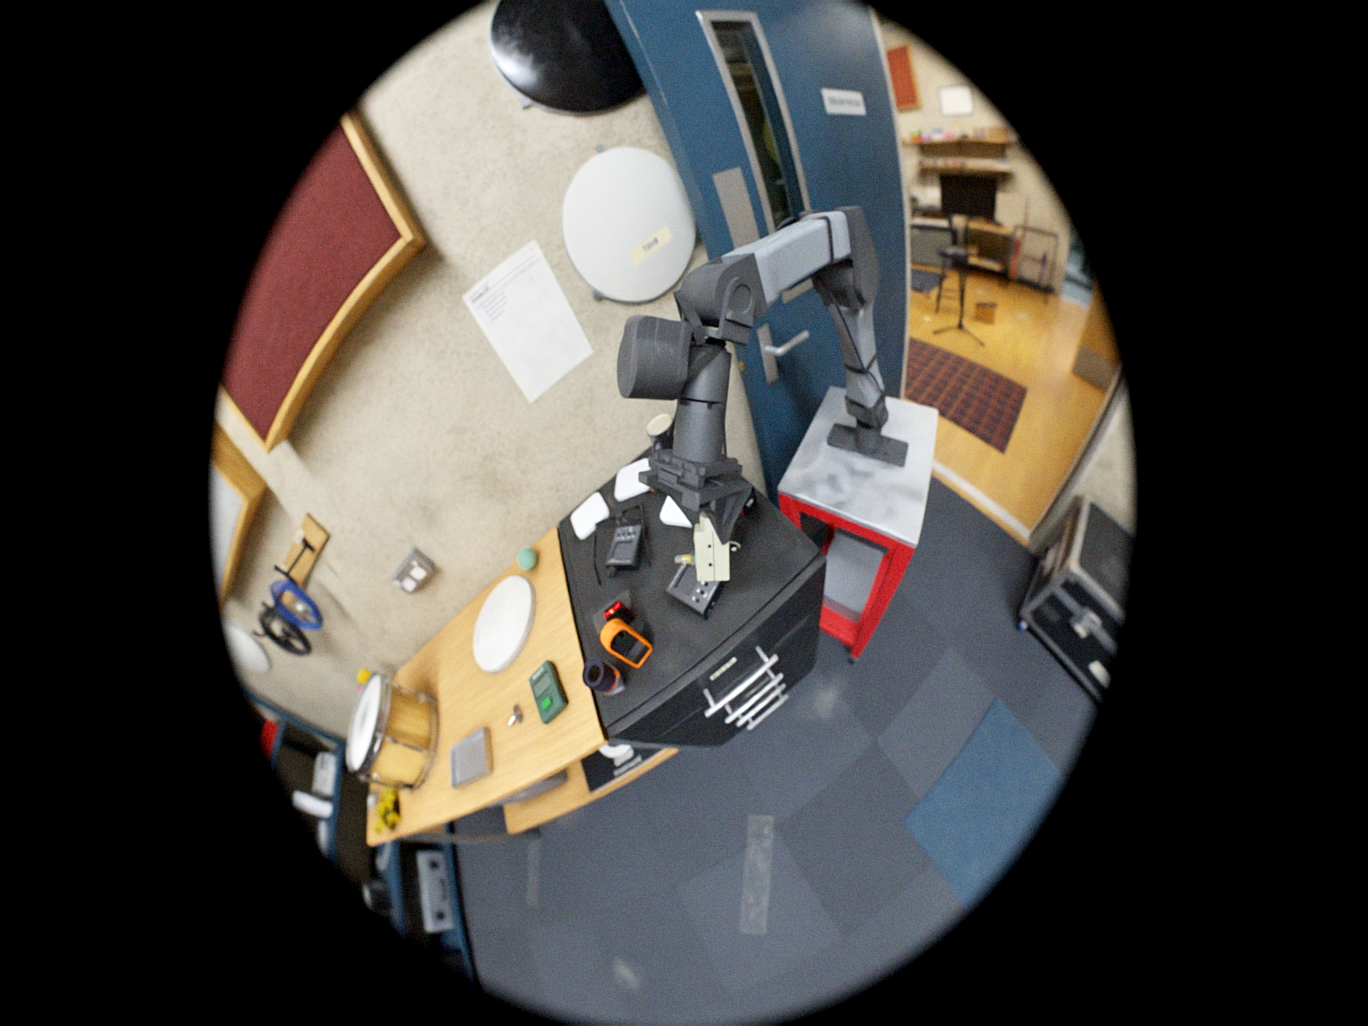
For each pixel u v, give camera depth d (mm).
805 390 887
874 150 522
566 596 671
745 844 752
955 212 1186
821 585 524
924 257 2665
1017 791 359
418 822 384
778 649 595
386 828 375
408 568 655
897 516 462
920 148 1853
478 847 959
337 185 180
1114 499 310
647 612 557
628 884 755
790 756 904
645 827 909
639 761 911
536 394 685
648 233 592
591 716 464
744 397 1003
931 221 2254
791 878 607
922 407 566
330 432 423
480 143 335
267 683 427
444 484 659
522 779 419
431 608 791
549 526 886
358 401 445
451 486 672
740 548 557
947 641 840
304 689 564
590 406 772
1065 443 822
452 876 777
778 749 940
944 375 1594
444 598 803
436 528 695
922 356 1804
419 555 678
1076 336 990
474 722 538
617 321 693
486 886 795
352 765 343
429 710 575
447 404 580
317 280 239
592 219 523
